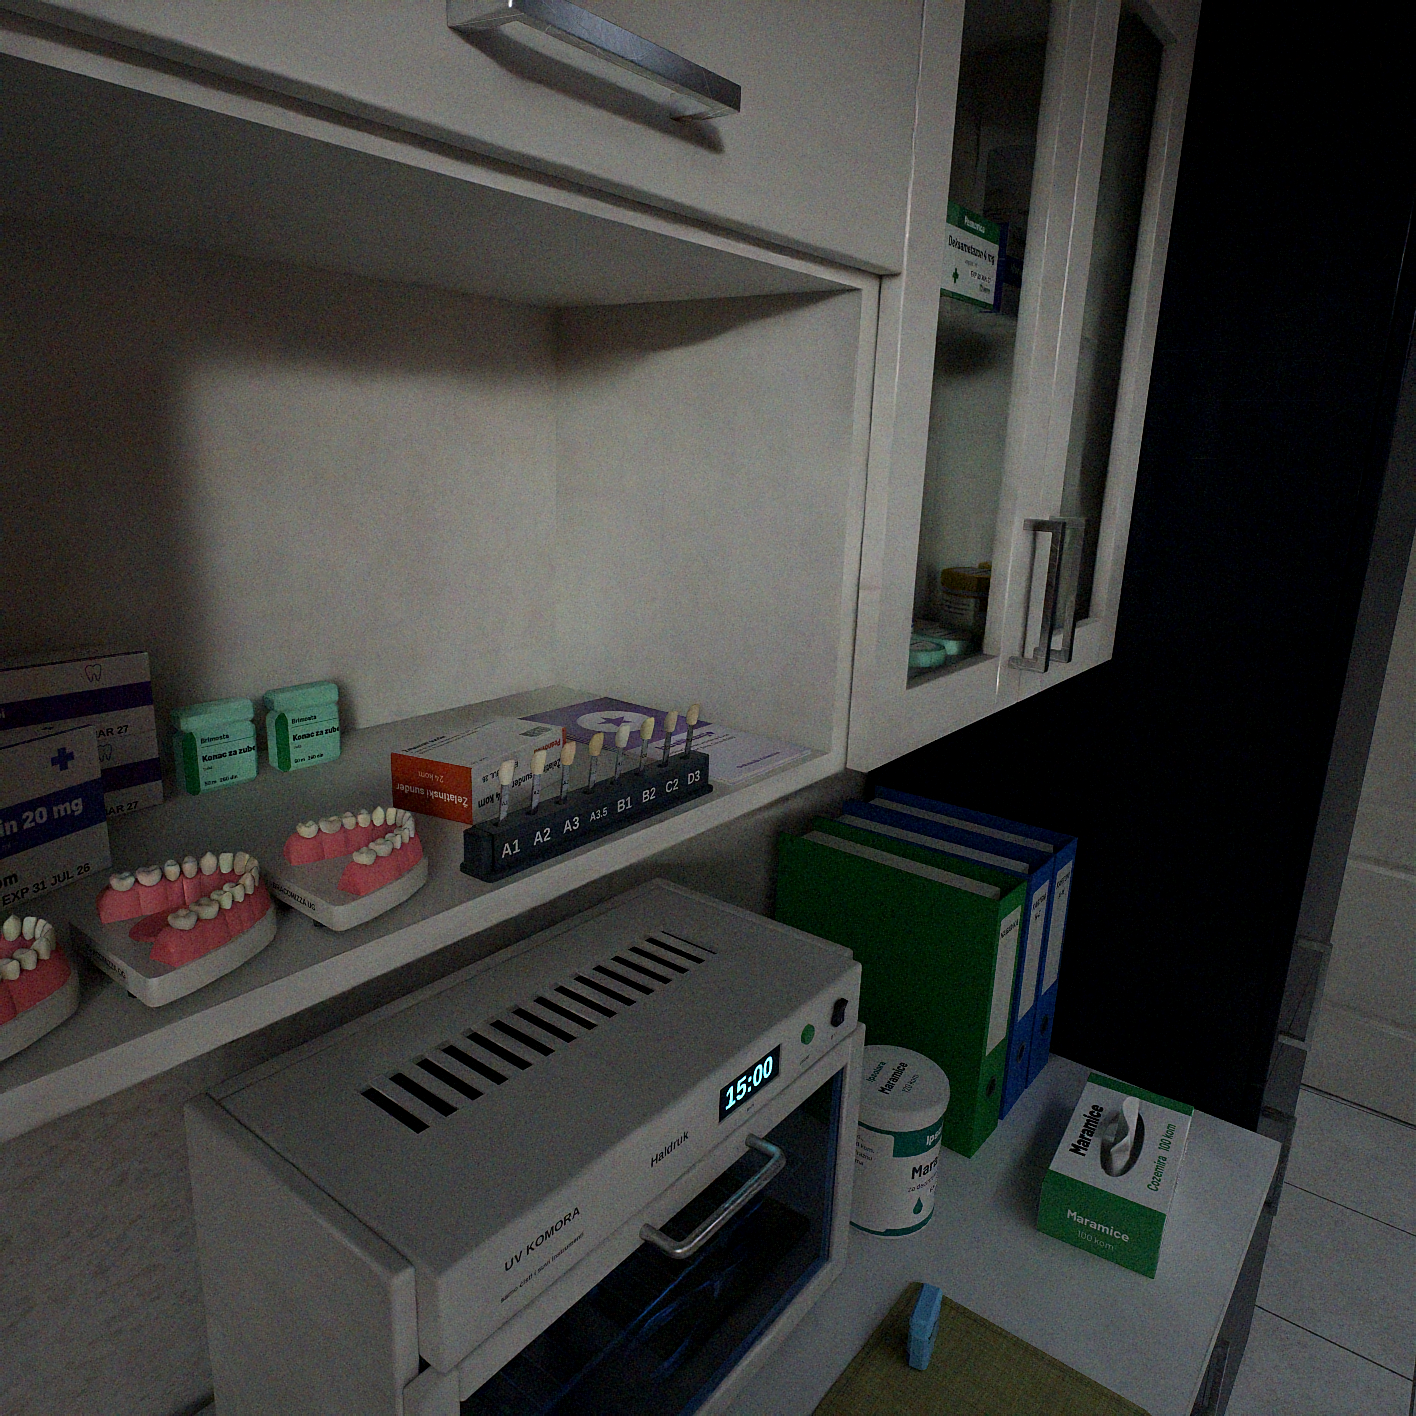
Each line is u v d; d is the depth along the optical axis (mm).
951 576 1063
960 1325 928
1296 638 1099
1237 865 1177
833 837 1262
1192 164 1081
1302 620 1093
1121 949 1279
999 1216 1066
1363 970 2673
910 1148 1001
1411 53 955
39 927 383
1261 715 1134
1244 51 1035
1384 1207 2368
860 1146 1013
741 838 1253
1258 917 1173
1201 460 1126
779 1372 878
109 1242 705
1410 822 2546
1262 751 1140
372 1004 848
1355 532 1051
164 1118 720
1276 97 1025
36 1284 670
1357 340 1020
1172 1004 1252
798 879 1235
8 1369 666
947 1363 889
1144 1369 894
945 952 1122
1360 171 994
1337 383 1036
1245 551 1115
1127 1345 917
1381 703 2545
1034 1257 1013
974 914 1092
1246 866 1171
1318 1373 1930
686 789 642
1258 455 1091
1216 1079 1235
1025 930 1155
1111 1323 940
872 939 1181
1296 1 1002
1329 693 1091
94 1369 713
